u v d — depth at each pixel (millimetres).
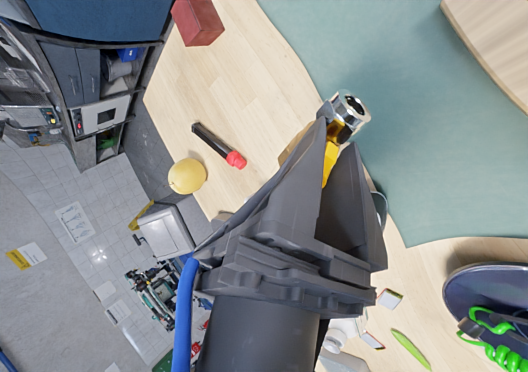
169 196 1679
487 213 200
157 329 3112
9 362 2283
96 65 1475
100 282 2846
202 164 521
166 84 482
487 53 154
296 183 89
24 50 1324
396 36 187
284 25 253
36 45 1184
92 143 2523
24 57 1503
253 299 90
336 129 127
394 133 233
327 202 136
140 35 1455
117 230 3251
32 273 2476
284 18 248
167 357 2957
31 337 2384
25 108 1740
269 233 73
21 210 2567
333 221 124
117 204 3369
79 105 1751
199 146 498
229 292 87
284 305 88
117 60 1794
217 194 534
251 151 402
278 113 331
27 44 1189
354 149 133
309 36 242
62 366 2450
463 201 208
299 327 85
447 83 178
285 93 308
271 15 256
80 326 2578
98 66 1494
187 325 84
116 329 2779
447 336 294
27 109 1755
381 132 243
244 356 74
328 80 256
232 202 508
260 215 81
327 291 79
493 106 169
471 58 166
